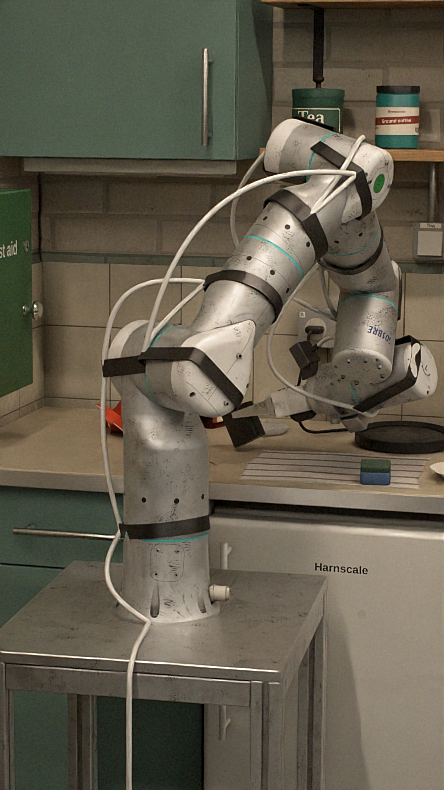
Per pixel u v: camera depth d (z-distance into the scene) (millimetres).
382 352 2768
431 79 3224
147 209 3400
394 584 2778
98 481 2872
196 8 3005
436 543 2750
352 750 2842
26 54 3094
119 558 2916
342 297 2847
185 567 2437
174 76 3034
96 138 3087
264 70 3225
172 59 3030
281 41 3281
